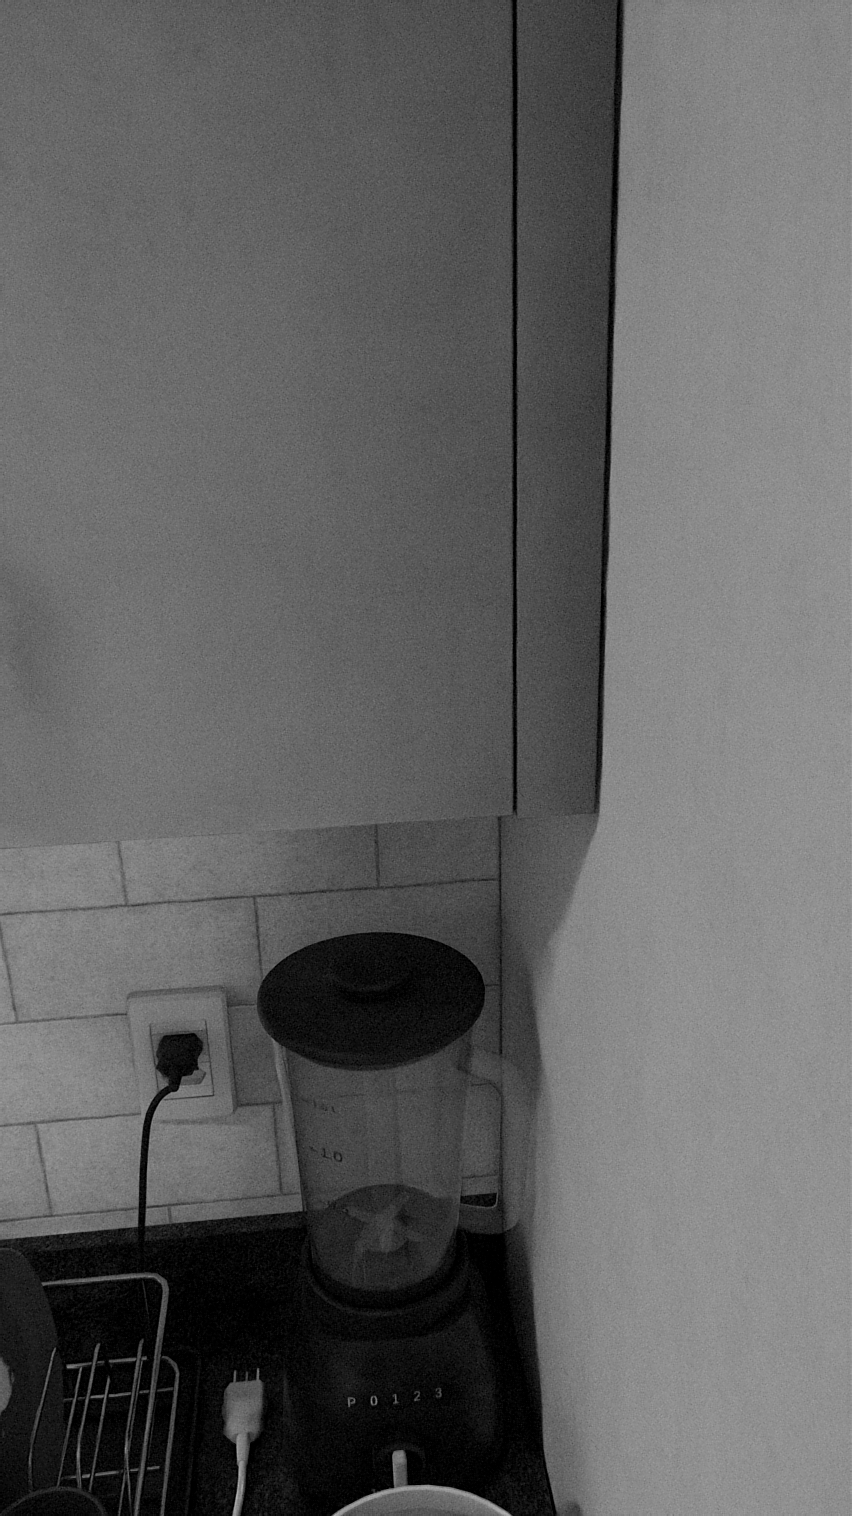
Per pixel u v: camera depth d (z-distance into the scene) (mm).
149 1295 1067
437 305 503
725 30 365
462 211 491
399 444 522
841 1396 341
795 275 325
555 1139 793
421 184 486
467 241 495
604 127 485
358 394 513
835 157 297
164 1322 914
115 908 944
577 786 592
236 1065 1010
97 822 572
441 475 529
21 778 560
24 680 543
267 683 556
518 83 476
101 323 492
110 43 456
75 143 467
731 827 405
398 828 945
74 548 524
